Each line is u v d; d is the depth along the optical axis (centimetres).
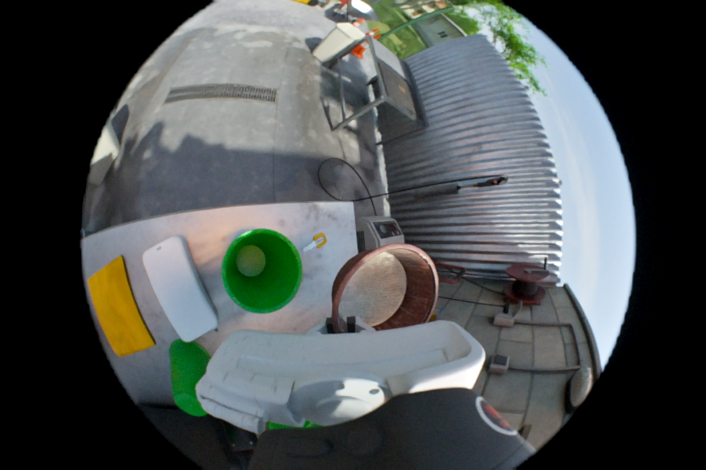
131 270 8.0
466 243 125.2
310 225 29.7
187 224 15.7
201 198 71.8
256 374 7.1
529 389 20.0
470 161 111.2
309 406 6.5
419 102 126.6
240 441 5.9
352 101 150.1
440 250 143.2
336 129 130.2
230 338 10.0
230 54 53.8
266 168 99.9
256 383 6.3
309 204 29.4
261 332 11.9
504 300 84.7
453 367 6.6
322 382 6.4
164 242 11.5
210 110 63.7
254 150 92.5
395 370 8.5
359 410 6.5
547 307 55.0
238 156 85.5
